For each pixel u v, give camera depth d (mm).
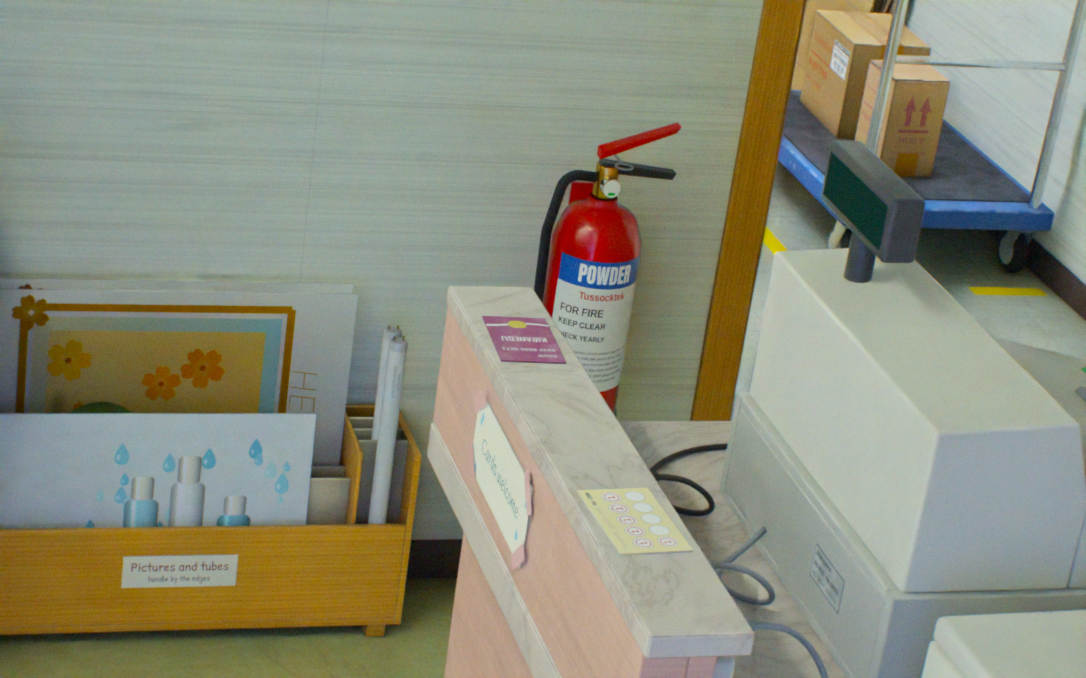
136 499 3372
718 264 3603
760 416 1961
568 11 3378
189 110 3296
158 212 3347
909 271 1925
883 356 1776
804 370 1886
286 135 3348
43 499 3335
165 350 3353
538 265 3421
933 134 5166
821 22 5459
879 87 4900
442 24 3338
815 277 1901
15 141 3251
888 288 1891
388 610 3510
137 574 3377
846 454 1810
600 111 3456
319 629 3530
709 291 3627
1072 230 5094
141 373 3358
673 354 3657
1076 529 1735
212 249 3391
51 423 3296
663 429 2148
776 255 1943
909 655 1738
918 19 5801
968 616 1662
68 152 3277
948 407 1706
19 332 3286
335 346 3418
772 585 1915
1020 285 5165
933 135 5167
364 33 3314
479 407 1952
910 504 1706
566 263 3400
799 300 1897
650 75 3452
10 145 3252
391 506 3487
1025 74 5295
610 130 3472
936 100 5132
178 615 3422
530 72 3402
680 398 3694
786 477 1898
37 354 3306
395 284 3487
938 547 1710
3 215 3291
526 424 1831
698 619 1594
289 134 3348
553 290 3431
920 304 1867
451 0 3327
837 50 5365
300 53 3303
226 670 3398
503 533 1887
